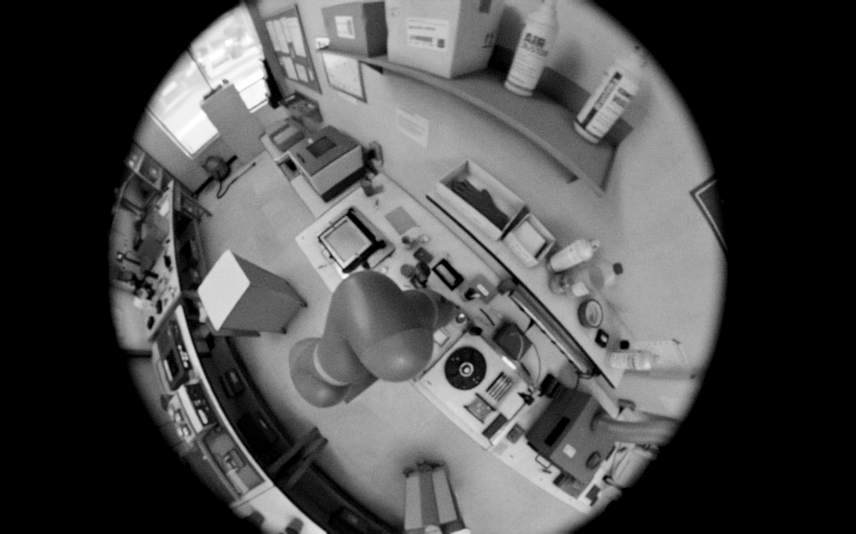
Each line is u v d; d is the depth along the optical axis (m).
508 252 0.592
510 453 0.738
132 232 0.970
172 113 1.189
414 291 0.509
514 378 0.878
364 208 1.210
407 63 0.319
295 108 1.301
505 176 0.613
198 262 1.730
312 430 1.341
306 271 1.975
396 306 0.309
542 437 0.665
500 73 0.339
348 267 1.001
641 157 0.241
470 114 0.531
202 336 1.435
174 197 1.347
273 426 1.233
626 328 0.505
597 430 0.521
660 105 0.146
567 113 0.295
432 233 1.164
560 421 0.661
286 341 1.712
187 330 0.857
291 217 2.200
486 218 0.595
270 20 0.667
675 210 0.224
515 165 0.550
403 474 1.263
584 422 0.581
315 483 1.060
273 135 1.480
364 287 0.310
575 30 0.169
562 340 0.840
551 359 0.924
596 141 0.256
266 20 0.686
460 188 0.635
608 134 0.273
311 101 1.303
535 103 0.291
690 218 0.196
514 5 0.199
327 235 1.063
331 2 0.406
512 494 1.175
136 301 0.690
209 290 0.998
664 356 0.379
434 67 0.296
